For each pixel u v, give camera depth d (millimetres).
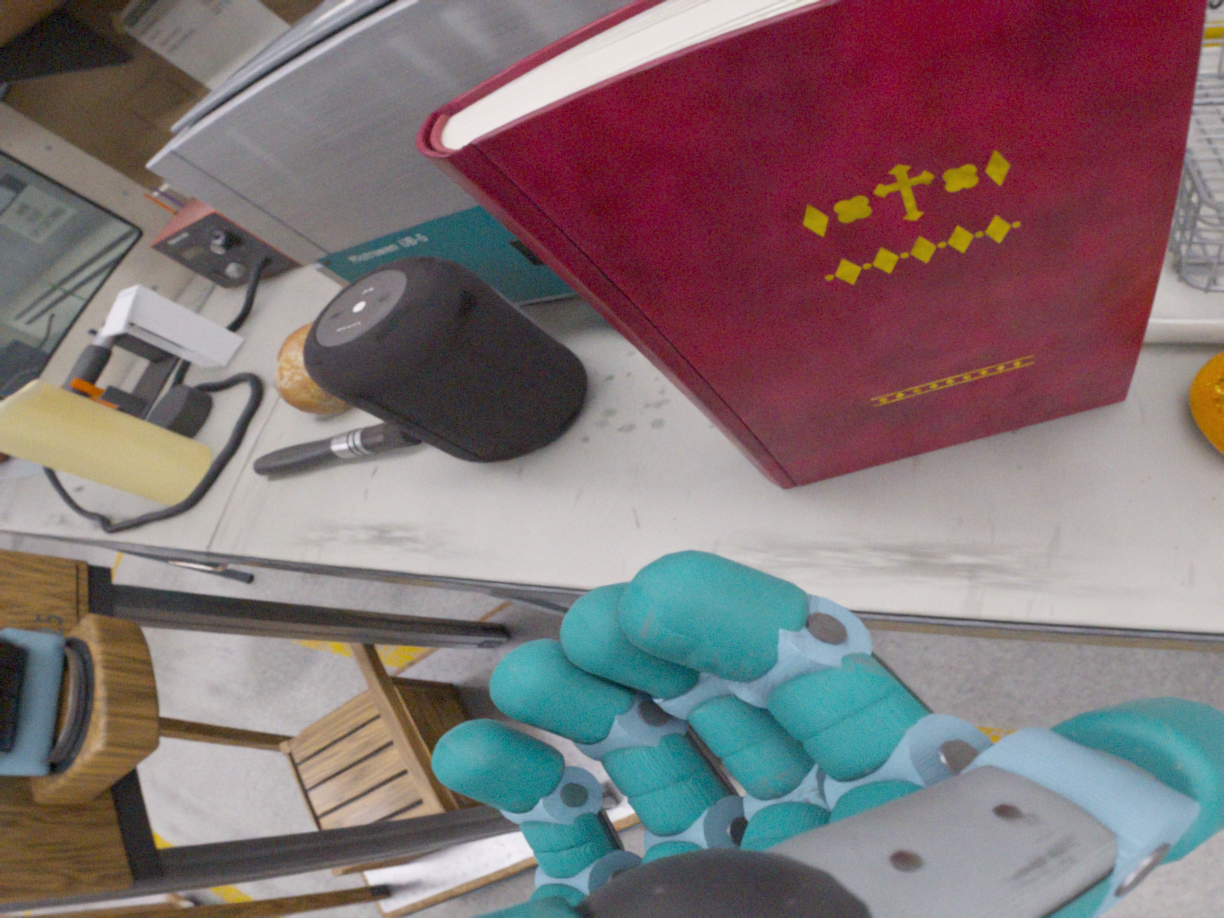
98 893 427
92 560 2691
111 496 647
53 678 445
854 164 120
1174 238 221
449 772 95
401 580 393
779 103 104
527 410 327
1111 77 94
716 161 118
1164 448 224
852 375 204
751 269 152
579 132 107
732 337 180
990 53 91
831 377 205
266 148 262
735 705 91
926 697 1027
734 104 104
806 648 77
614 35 116
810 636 79
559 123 105
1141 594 211
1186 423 222
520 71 123
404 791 1001
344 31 199
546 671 97
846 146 115
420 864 1111
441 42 194
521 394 318
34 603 572
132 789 502
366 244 347
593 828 101
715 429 320
